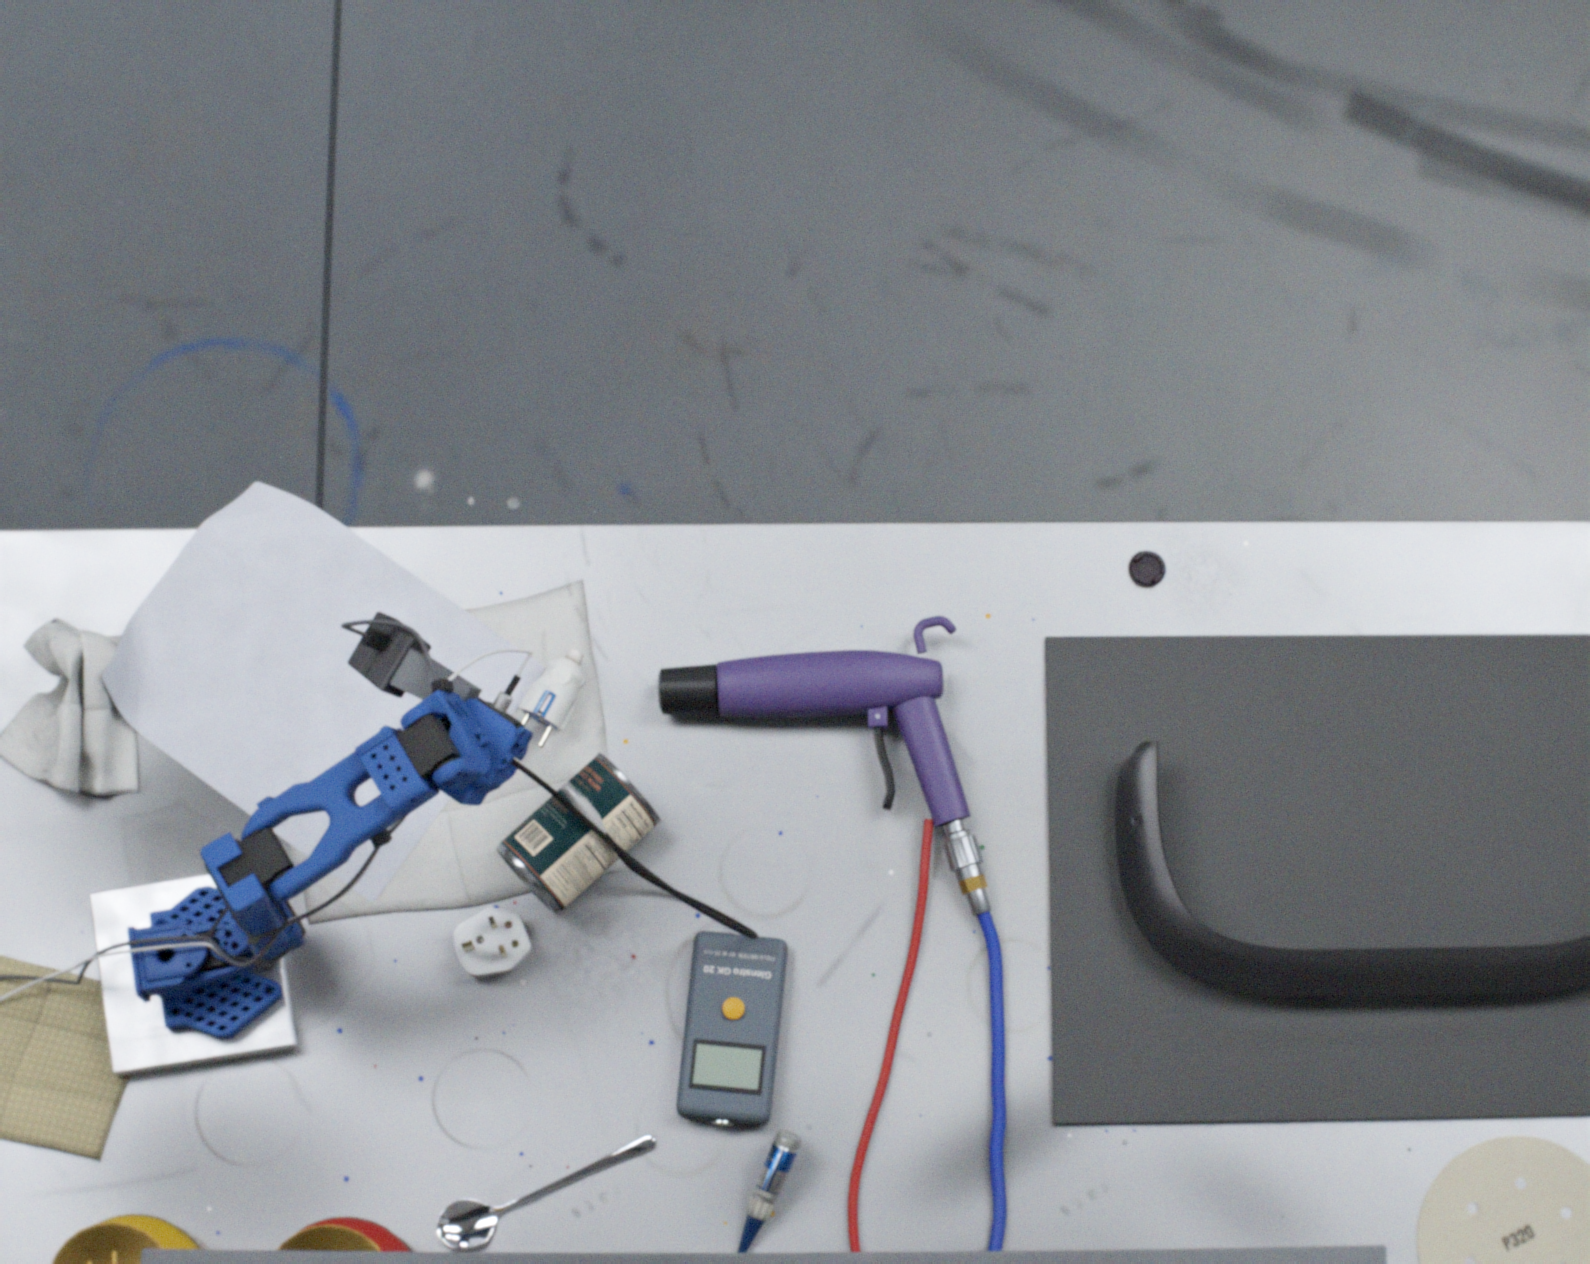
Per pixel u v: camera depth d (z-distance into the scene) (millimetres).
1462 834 2641
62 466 3672
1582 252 3700
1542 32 3759
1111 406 3669
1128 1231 2584
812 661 2642
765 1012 2600
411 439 3673
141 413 3684
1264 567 2697
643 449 3666
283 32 3780
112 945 2550
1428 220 3711
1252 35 3762
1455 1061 2602
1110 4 3772
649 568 2705
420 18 3781
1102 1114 2598
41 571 2712
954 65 3758
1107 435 3662
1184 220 3714
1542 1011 2610
